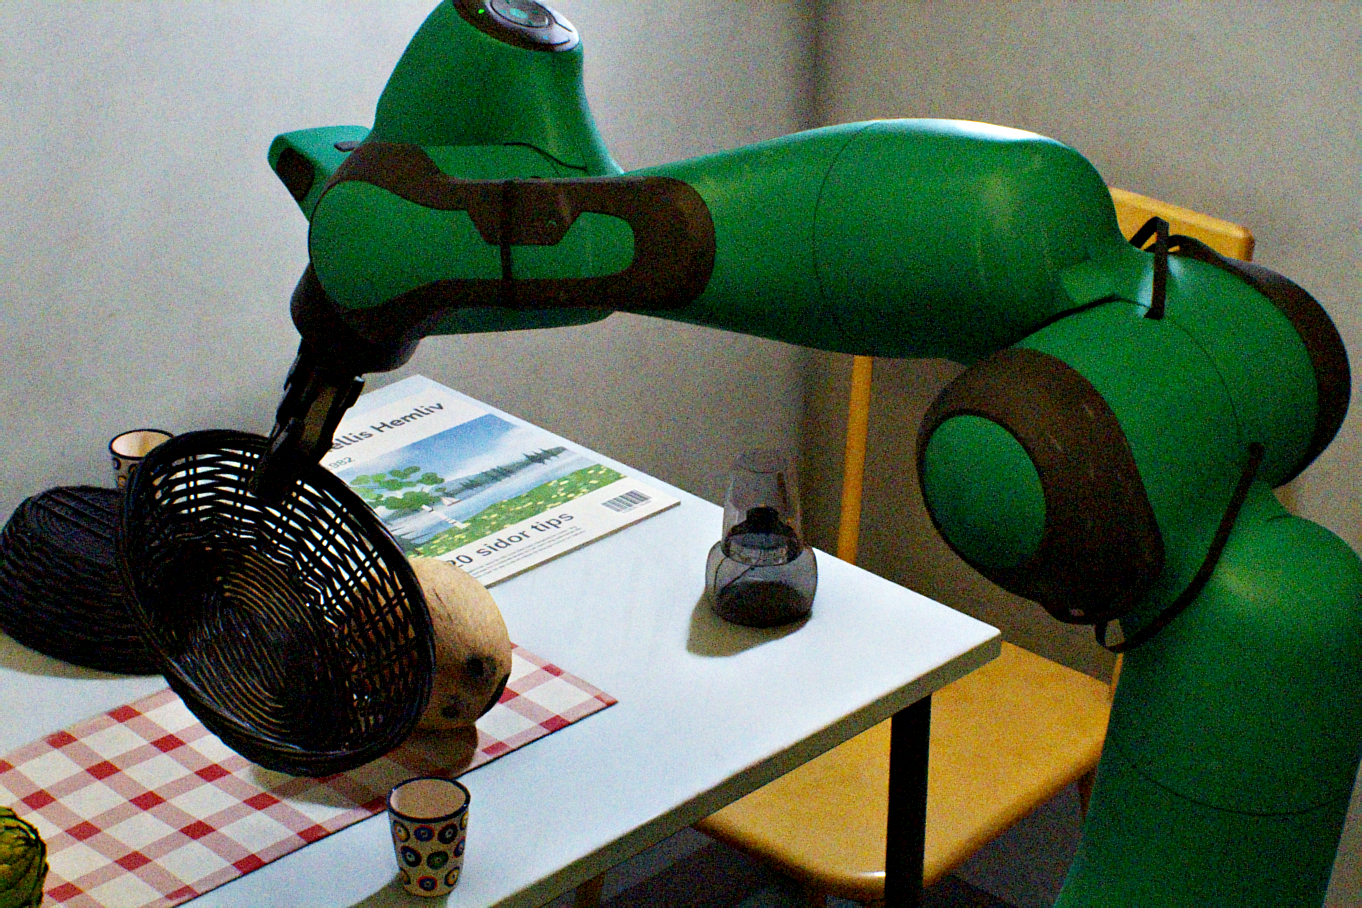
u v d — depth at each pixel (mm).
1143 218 2611
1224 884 1387
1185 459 1339
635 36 2734
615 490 2436
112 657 2187
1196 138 2634
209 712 1723
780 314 1466
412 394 2601
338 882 1959
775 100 2892
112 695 2162
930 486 1354
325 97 2503
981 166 1389
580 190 1493
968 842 2524
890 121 1457
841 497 2877
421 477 2455
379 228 1564
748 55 2846
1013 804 2572
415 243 1554
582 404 2832
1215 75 2600
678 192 1466
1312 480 2659
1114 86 2677
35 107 2306
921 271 1398
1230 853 1379
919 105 2840
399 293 1567
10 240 2327
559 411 2813
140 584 1804
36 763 2076
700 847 3163
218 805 2033
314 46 2478
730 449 3002
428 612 1808
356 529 1850
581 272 1495
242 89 2440
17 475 2400
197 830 2007
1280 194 2591
